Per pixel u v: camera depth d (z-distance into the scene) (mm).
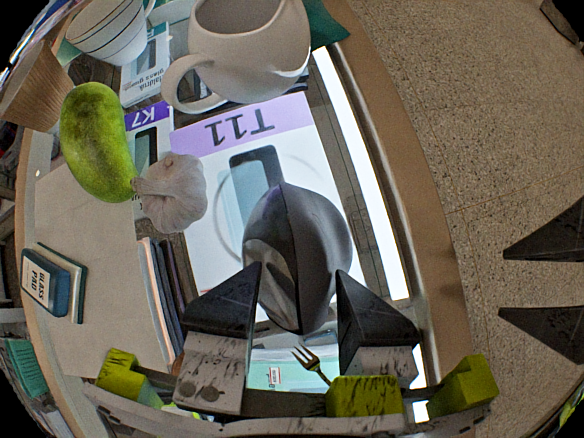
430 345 208
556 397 945
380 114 226
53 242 216
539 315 79
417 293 221
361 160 243
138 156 405
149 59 437
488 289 1108
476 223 1157
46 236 217
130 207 219
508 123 1236
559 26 1324
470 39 1335
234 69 155
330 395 78
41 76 156
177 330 329
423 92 1262
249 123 361
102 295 207
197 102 182
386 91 230
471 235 1149
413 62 1293
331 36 240
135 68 436
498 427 968
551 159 1203
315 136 356
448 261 207
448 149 1213
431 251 208
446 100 1255
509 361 1041
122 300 207
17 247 215
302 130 358
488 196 1175
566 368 983
